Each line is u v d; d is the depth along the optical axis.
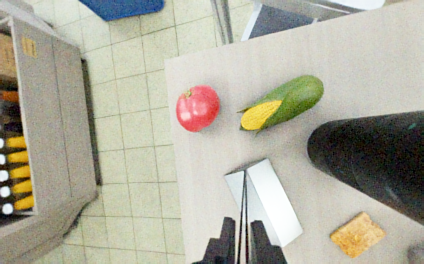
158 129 1.201
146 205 1.259
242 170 0.309
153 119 1.207
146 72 1.203
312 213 0.284
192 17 1.096
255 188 0.280
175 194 1.192
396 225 0.255
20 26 0.920
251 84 0.298
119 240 1.340
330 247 0.279
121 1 1.085
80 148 1.181
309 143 0.266
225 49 0.307
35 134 0.937
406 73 0.243
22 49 0.918
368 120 0.168
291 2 0.338
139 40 1.204
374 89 0.253
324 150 0.214
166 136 1.187
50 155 0.998
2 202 1.033
